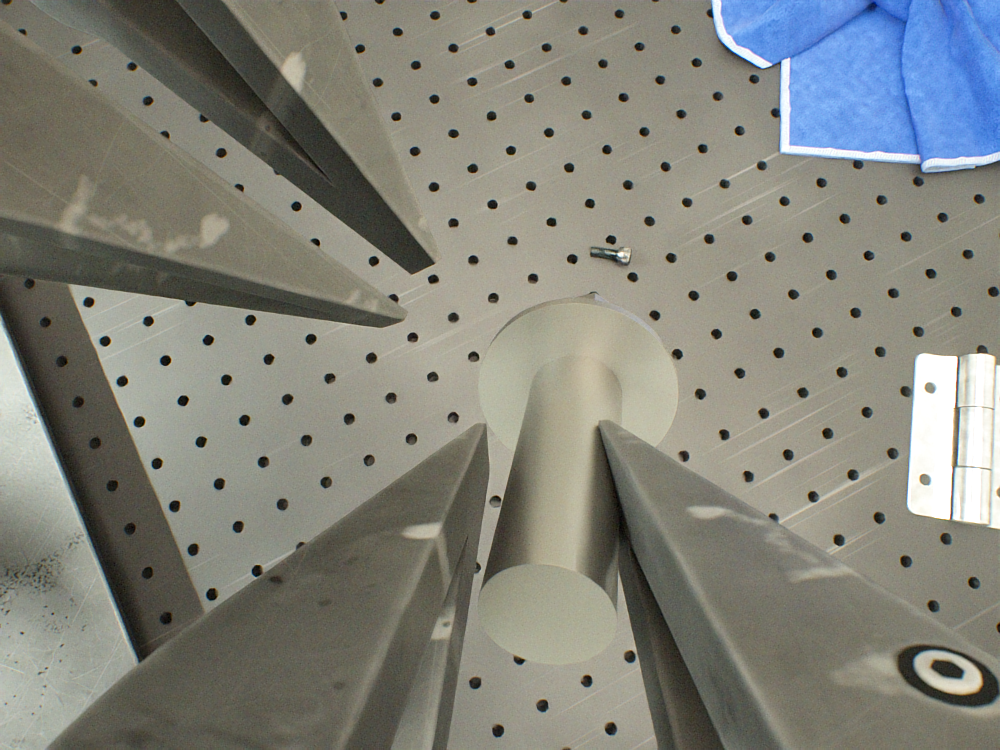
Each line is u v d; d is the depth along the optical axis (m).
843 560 0.368
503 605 0.080
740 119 0.418
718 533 0.069
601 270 0.399
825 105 0.417
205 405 0.382
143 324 0.390
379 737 0.054
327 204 0.108
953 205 0.408
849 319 0.394
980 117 0.406
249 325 0.391
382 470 0.376
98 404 0.381
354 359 0.387
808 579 0.060
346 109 0.090
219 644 0.055
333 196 0.104
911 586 0.366
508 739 0.350
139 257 0.077
